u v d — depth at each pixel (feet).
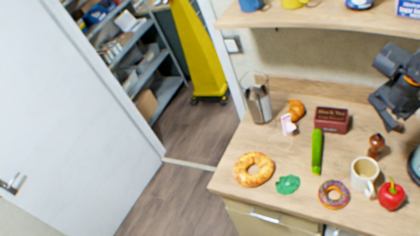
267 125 3.502
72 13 5.935
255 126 3.565
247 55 3.356
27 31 3.676
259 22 2.166
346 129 2.961
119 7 5.734
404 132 2.761
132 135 6.650
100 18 5.518
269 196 3.085
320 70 3.036
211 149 7.515
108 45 6.264
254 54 3.290
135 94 7.313
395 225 2.445
